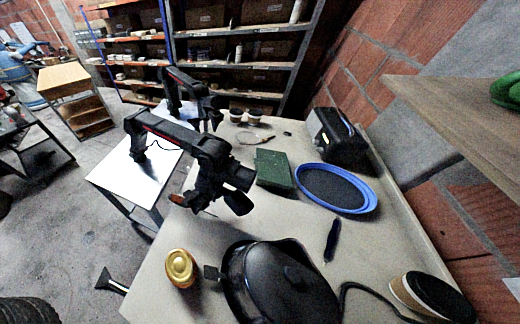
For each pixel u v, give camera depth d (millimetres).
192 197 393
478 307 319
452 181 398
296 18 1178
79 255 1073
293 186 516
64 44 3282
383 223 449
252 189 575
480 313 315
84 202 1383
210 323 347
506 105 241
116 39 1977
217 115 647
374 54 795
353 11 1114
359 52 929
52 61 2952
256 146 736
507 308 288
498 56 352
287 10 1291
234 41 1818
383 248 408
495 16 372
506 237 306
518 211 299
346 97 954
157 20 1898
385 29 759
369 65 813
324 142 612
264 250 299
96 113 2245
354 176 543
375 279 368
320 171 595
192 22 1645
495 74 350
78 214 1304
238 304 326
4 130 1264
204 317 354
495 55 357
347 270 385
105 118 2099
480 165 189
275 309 242
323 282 259
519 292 243
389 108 602
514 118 227
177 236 486
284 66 1346
